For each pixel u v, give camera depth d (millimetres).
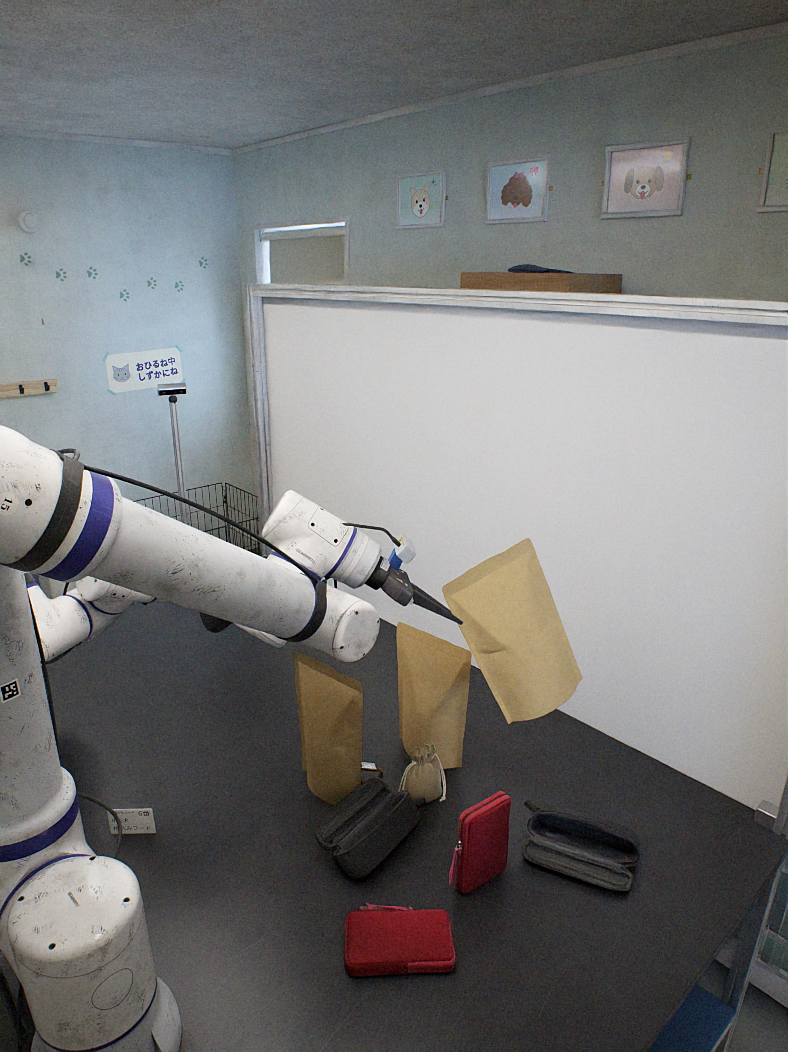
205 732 1702
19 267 3260
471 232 2686
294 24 1827
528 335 1598
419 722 1568
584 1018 1035
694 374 1337
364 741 1672
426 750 1460
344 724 1406
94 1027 828
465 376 1766
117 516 748
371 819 1377
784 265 1890
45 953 782
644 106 2075
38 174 3206
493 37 1931
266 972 1109
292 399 2348
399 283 3046
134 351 3727
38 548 693
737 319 1217
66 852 937
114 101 2643
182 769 1574
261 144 3556
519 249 2538
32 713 879
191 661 2012
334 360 2136
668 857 1330
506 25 1832
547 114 2326
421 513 2006
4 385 3341
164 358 3844
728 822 1413
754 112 1854
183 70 2245
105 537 737
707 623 1434
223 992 1075
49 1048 848
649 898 1241
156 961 1124
